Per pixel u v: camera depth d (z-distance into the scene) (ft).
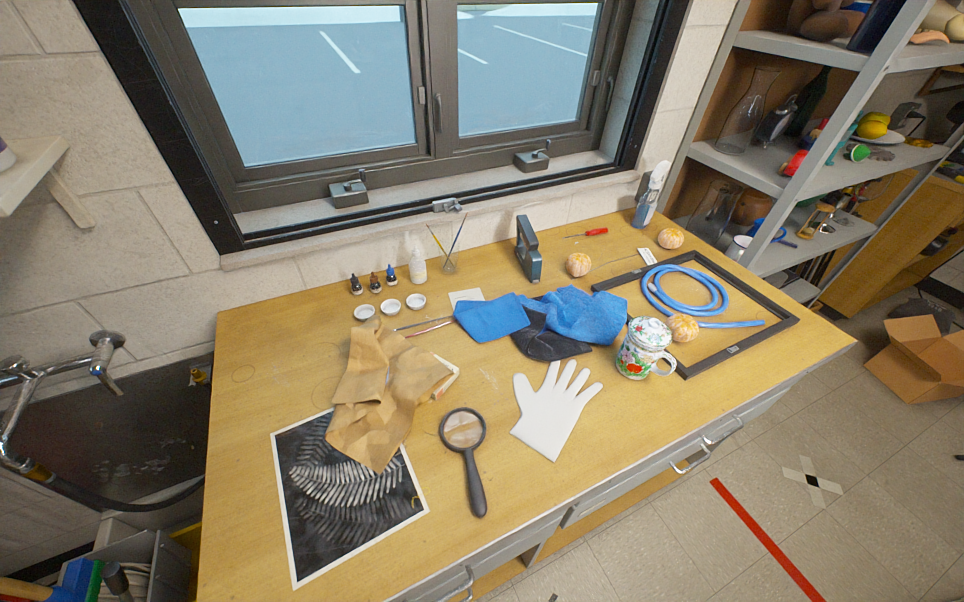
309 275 3.015
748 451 5.180
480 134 3.671
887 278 6.237
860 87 2.566
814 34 2.901
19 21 1.606
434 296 3.062
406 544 1.777
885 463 5.107
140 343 2.766
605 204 4.028
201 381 3.004
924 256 6.440
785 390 3.268
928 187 5.540
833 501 4.726
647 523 4.483
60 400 2.761
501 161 3.845
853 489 4.841
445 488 1.967
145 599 3.044
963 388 5.696
